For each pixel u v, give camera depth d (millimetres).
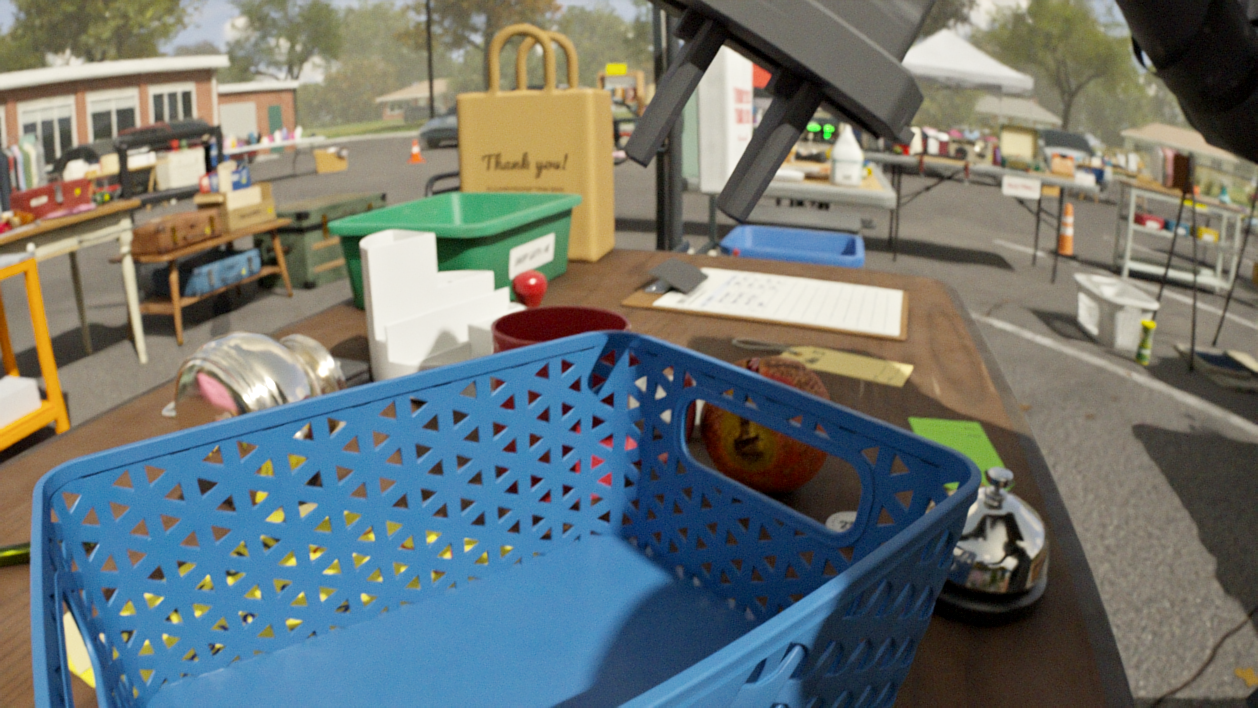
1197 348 2910
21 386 2169
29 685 274
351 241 829
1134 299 3060
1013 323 3362
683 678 141
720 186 1390
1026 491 413
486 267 796
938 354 668
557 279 977
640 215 6621
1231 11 186
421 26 40669
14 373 2333
